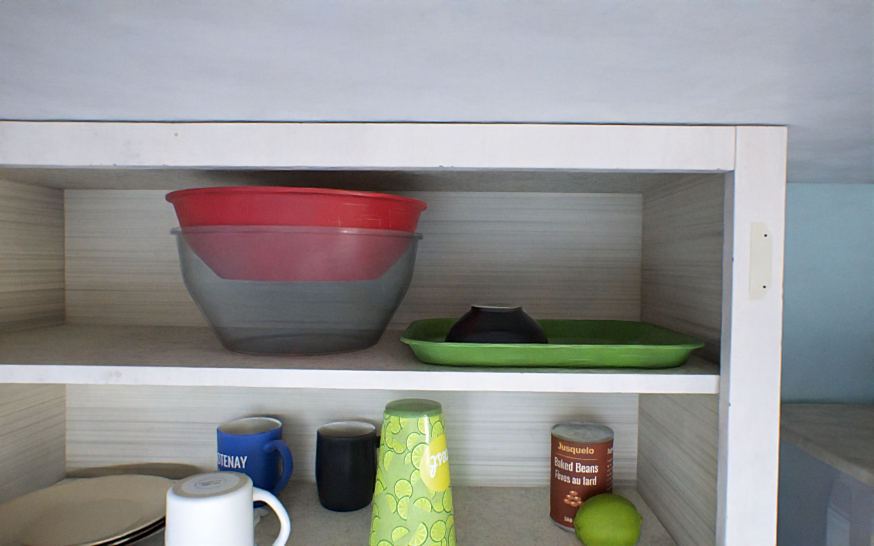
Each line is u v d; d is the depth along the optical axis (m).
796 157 0.598
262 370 0.491
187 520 0.510
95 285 0.798
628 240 0.782
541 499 0.750
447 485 0.580
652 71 0.337
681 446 0.628
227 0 0.250
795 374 0.789
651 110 0.423
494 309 0.546
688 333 0.613
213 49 0.309
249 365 0.506
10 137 0.468
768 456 0.463
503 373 0.487
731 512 0.465
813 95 0.380
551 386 0.487
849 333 0.786
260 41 0.297
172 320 0.797
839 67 0.326
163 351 0.575
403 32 0.284
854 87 0.363
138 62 0.330
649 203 0.750
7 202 0.698
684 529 0.615
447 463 0.586
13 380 0.495
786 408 0.701
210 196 0.508
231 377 0.492
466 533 0.653
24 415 0.729
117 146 0.466
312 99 0.404
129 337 0.674
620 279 0.784
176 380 0.493
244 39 0.294
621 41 0.292
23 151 0.468
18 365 0.495
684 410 0.621
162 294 0.796
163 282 0.796
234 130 0.464
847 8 0.252
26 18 0.272
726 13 0.258
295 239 0.513
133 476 0.728
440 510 0.567
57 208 0.782
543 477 0.793
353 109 0.430
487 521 0.684
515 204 0.784
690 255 0.610
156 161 0.466
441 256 0.788
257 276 0.544
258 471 0.707
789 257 0.785
